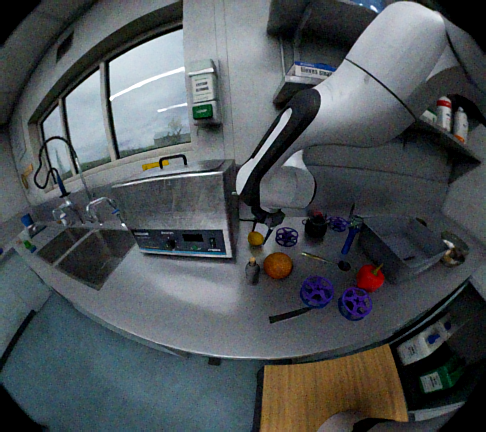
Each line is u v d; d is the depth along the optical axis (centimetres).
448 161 40.5
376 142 11.8
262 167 21.6
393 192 60.6
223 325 30.0
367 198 64.6
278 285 39.5
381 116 8.6
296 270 43.7
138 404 35.3
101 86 49.1
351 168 58.1
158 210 41.3
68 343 52.3
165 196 38.8
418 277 28.1
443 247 25.1
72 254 52.4
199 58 39.8
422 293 22.8
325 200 67.6
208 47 37.0
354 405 10.5
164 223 43.6
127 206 41.3
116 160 75.9
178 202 39.5
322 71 27.3
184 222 42.8
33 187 74.6
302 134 14.9
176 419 32.9
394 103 6.8
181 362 71.3
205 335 27.6
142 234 46.6
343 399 13.0
